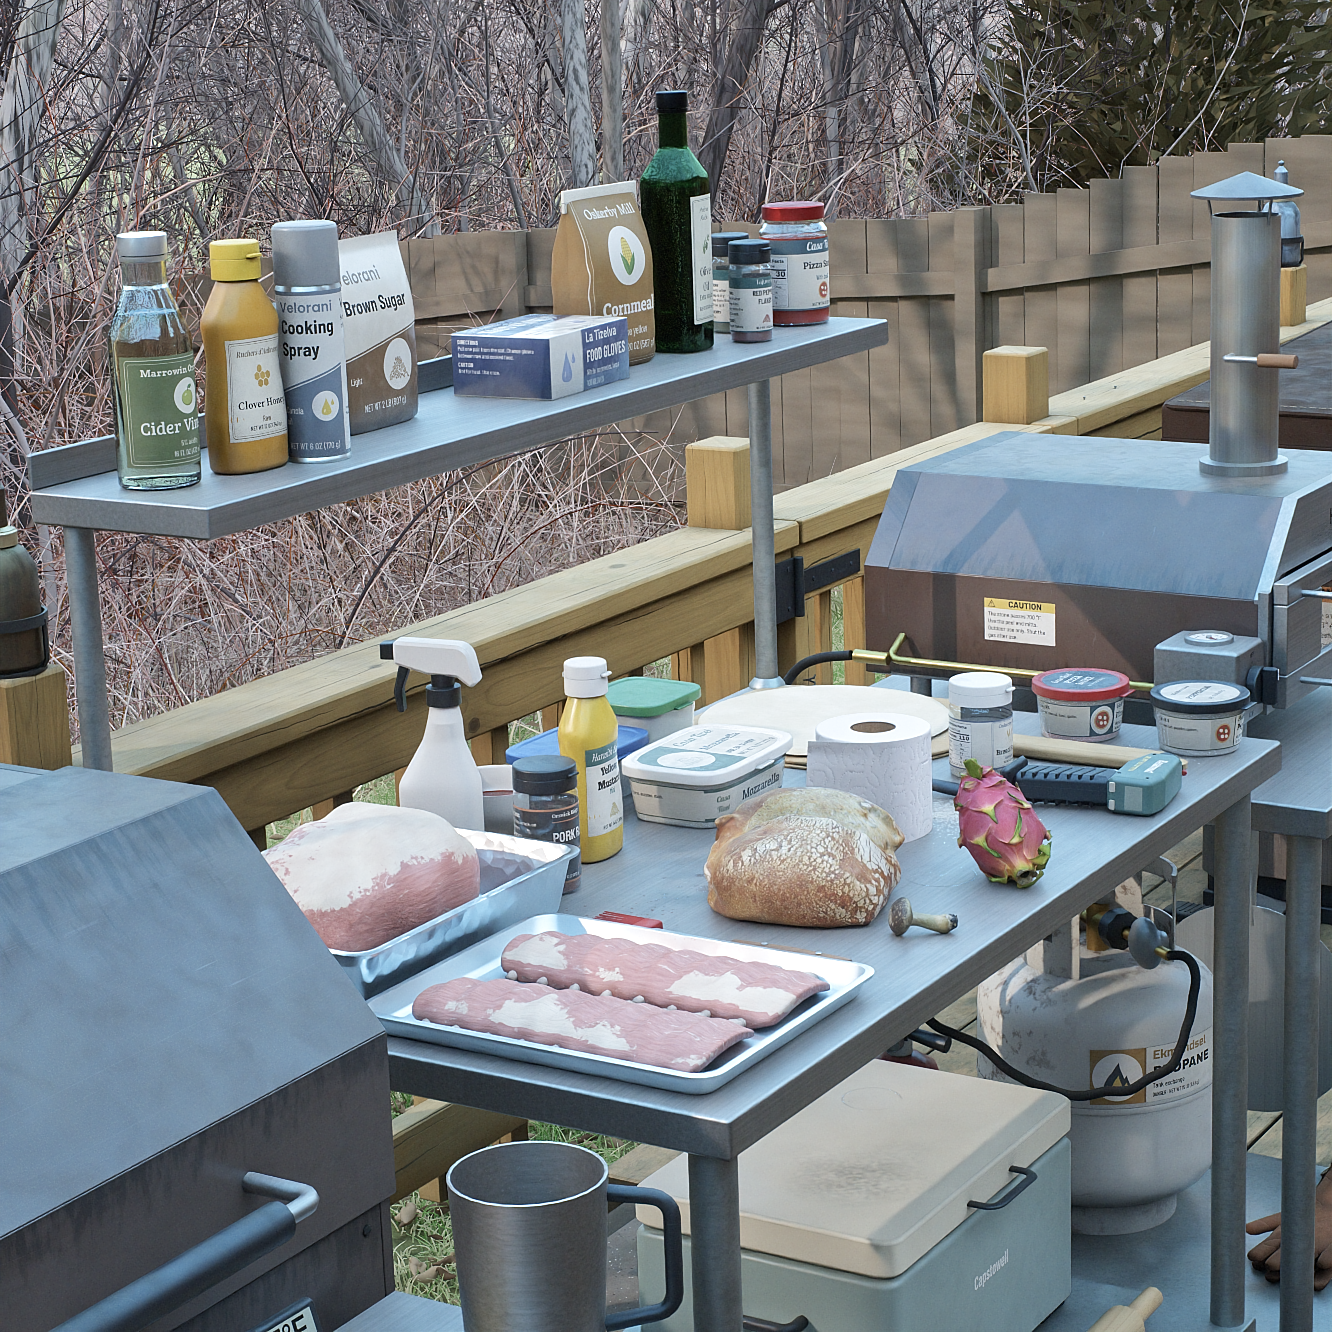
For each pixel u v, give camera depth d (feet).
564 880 8.833
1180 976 12.390
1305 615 11.067
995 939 8.538
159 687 34.795
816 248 10.687
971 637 11.579
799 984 7.989
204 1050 6.615
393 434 8.748
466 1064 7.717
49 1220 6.085
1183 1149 12.377
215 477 8.153
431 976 8.210
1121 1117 12.243
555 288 9.809
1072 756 10.204
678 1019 7.723
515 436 8.899
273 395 8.204
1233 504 11.176
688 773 9.564
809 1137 10.592
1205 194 11.334
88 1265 6.200
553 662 12.881
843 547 15.049
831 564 14.930
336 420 8.304
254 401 8.150
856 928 8.648
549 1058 7.644
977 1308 10.325
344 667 11.949
